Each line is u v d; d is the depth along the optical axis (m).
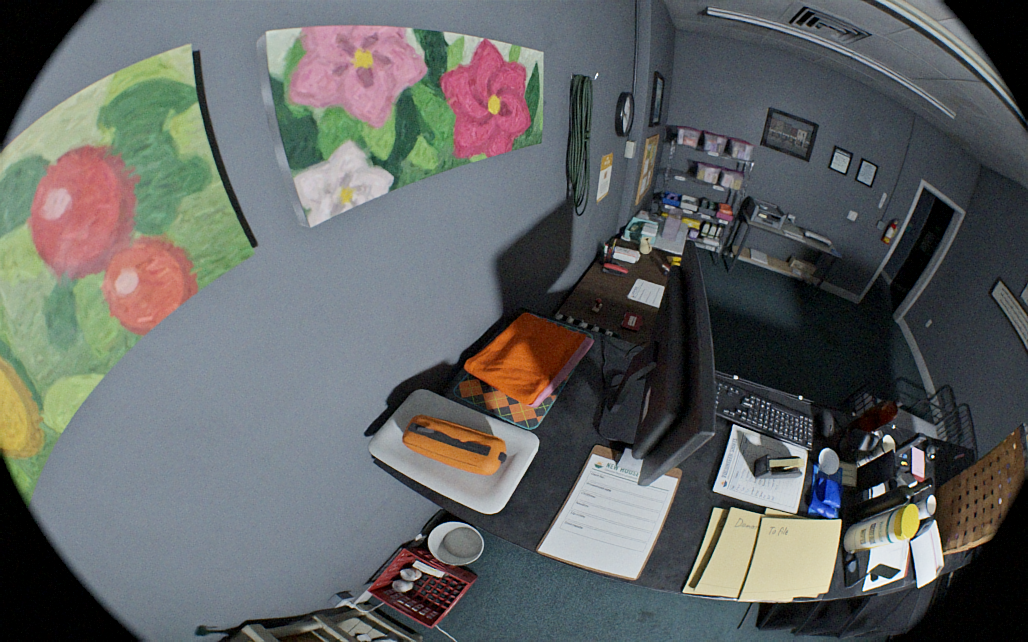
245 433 0.320
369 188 0.374
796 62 1.416
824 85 1.400
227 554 0.238
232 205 0.240
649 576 0.374
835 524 0.315
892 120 1.072
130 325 0.141
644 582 0.363
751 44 1.558
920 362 1.532
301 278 0.365
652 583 0.358
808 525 0.349
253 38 0.142
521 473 0.511
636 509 0.509
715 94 2.193
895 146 1.229
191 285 0.204
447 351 0.789
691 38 1.846
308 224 0.317
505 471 0.516
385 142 0.358
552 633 0.692
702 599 0.727
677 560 0.394
